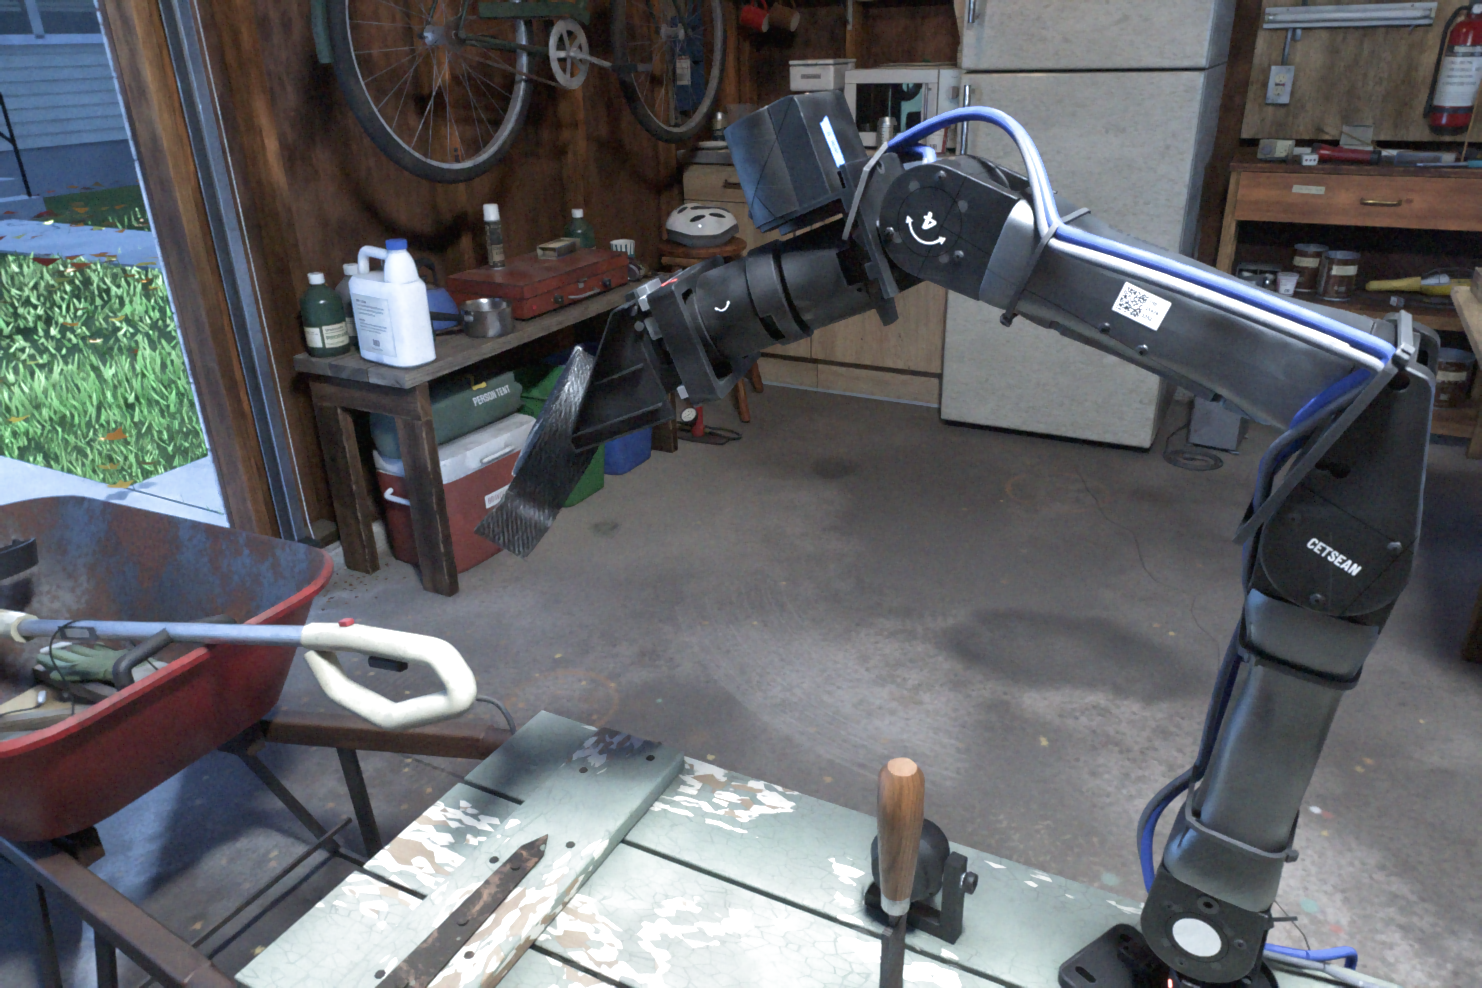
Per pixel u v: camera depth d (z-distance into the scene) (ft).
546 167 11.256
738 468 11.010
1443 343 11.241
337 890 2.628
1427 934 5.175
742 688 7.281
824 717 6.946
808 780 6.361
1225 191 12.070
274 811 6.222
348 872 5.746
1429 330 1.596
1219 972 1.970
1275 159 10.707
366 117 7.402
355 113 7.376
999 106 10.306
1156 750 6.544
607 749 3.024
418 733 4.831
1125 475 10.581
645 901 2.571
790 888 2.598
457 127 9.993
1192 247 11.292
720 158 12.451
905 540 9.345
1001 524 9.600
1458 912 5.297
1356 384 1.423
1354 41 10.695
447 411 8.681
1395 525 1.482
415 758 6.659
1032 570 8.766
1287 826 1.815
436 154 9.685
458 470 8.621
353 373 7.962
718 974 2.365
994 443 11.494
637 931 2.485
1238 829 1.845
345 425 8.449
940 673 7.391
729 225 11.878
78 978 5.130
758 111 1.854
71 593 5.799
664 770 2.932
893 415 12.422
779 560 9.049
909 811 1.823
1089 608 8.168
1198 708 6.936
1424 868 5.578
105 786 4.189
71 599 5.785
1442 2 10.252
